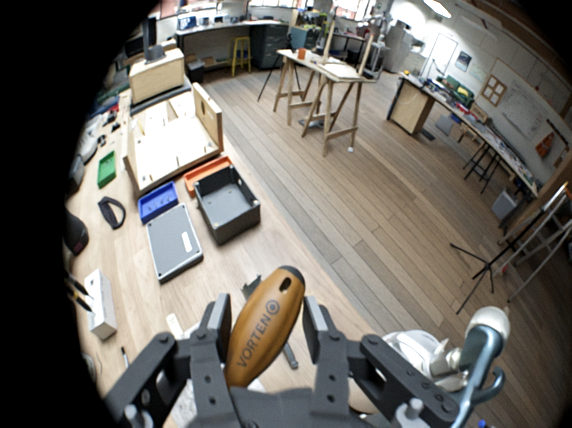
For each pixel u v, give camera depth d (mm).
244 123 2109
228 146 511
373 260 1587
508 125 3725
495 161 4201
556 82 3199
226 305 108
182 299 290
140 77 431
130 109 482
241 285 338
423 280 1616
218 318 94
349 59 4700
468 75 5606
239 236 385
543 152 3186
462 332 1448
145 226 325
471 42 4815
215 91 2440
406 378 77
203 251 346
